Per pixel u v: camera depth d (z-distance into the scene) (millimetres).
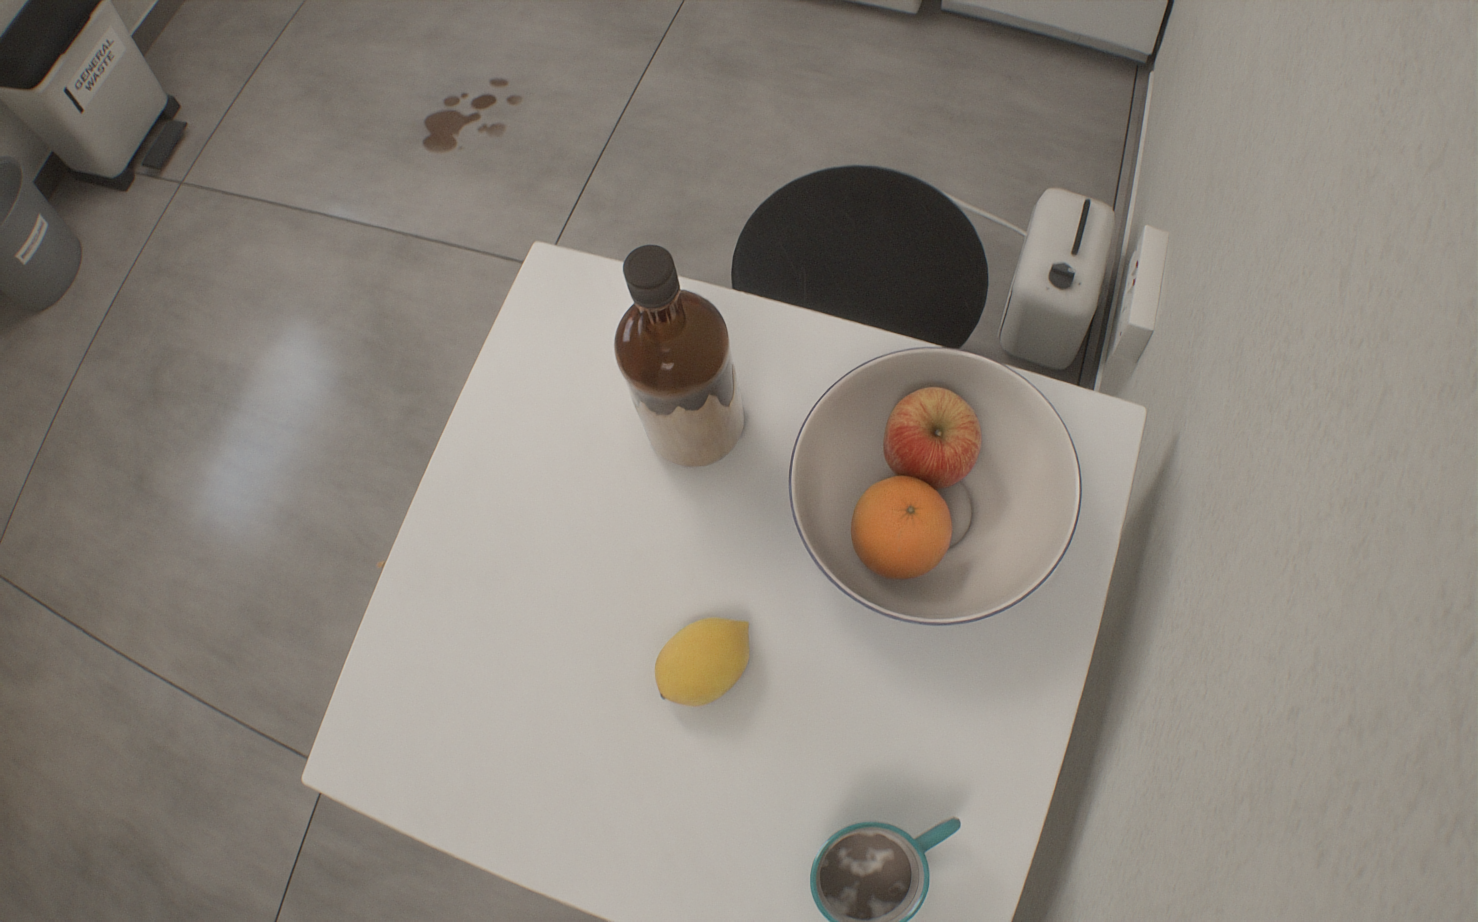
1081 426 874
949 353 821
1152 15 1731
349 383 1794
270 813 1509
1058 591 822
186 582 1672
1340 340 494
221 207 1986
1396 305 419
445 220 1910
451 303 1838
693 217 1865
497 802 791
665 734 804
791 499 784
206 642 1627
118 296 1928
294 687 1589
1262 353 656
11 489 1777
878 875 744
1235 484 645
